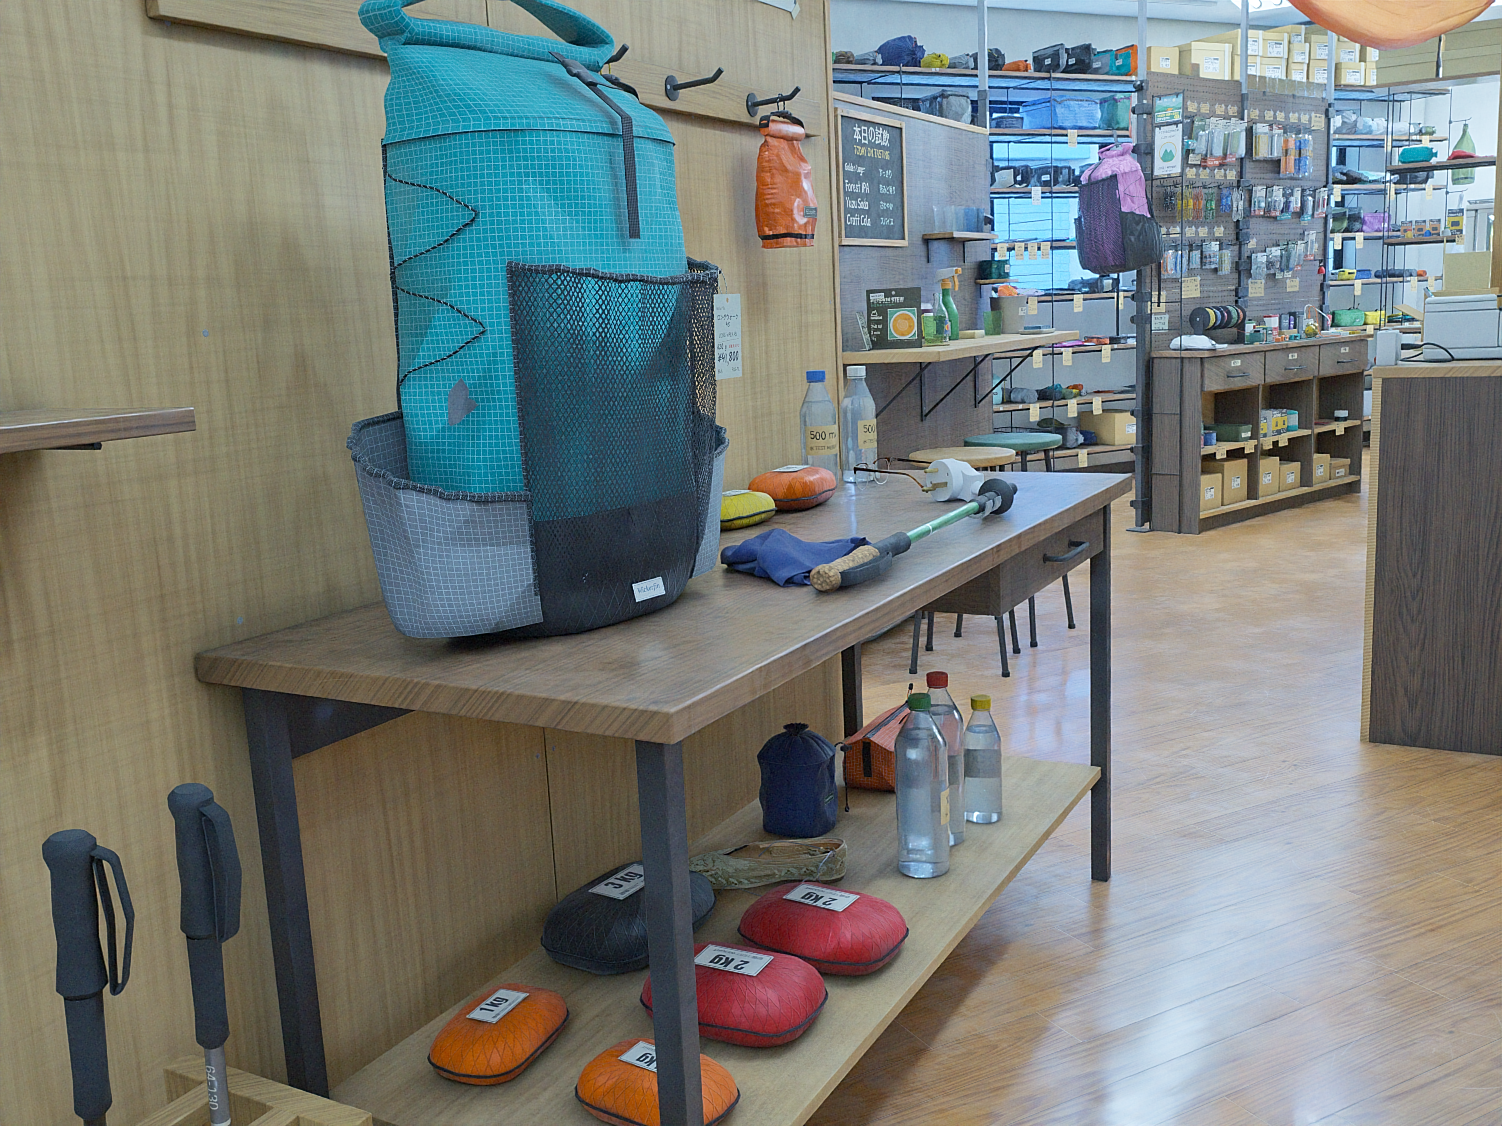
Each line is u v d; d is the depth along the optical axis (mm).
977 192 4723
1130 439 7466
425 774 1716
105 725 1323
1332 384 6822
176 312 1370
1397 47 5625
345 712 1525
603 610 1404
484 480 1339
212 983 1145
